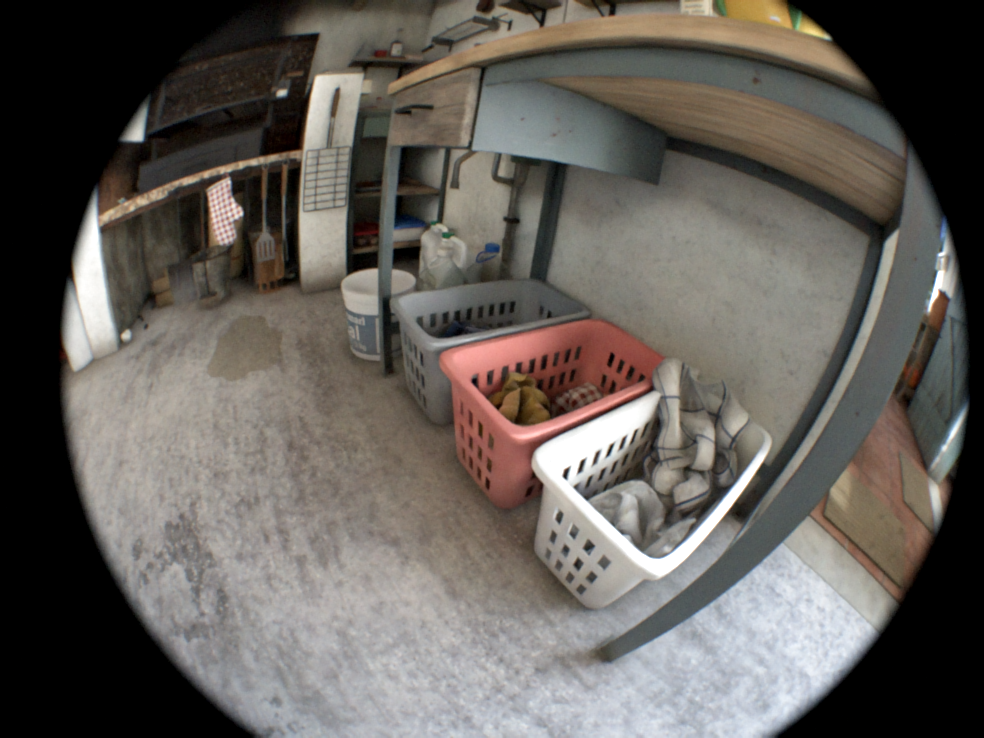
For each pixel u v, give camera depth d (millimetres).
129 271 938
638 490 600
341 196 1358
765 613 503
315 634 413
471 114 444
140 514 404
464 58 395
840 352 519
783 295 632
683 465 678
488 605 554
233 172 964
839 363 525
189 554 416
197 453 646
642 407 692
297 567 520
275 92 962
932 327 1224
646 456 764
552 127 536
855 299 462
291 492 666
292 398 919
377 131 1302
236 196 1393
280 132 1403
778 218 587
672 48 192
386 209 847
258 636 354
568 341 944
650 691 391
